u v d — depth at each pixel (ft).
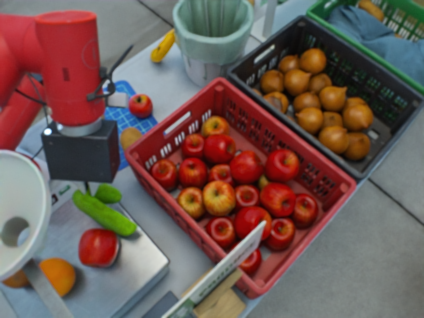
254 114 2.551
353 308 4.509
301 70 3.042
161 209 2.693
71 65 1.354
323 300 4.572
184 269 2.479
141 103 2.944
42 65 1.372
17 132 2.379
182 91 3.244
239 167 2.448
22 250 1.222
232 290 2.307
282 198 2.311
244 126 2.826
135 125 3.057
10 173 1.302
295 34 3.064
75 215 2.304
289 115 3.061
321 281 4.692
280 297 4.601
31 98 1.580
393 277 4.687
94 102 1.497
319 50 2.951
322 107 3.100
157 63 3.410
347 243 4.937
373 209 5.176
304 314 4.491
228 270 1.240
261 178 2.553
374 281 4.672
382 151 2.302
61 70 1.354
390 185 5.359
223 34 3.344
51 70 1.359
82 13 1.419
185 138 2.717
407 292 4.580
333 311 4.499
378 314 4.456
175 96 3.216
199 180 2.557
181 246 2.557
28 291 2.062
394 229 5.021
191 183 2.560
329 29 2.886
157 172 2.582
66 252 2.186
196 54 2.844
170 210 2.407
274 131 2.495
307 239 2.026
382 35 3.306
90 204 1.877
